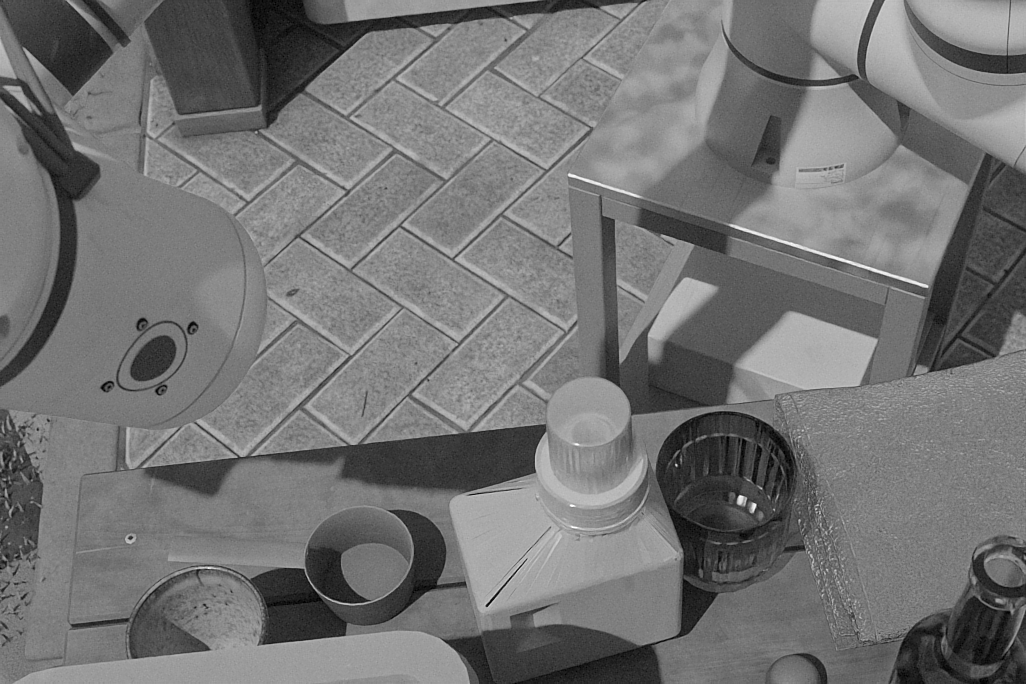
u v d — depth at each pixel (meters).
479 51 2.307
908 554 0.929
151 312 0.555
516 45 2.315
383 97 2.266
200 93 2.183
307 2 2.273
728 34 1.334
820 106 1.328
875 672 0.935
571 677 0.947
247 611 0.933
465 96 2.257
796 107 1.332
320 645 0.691
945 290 1.756
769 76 1.317
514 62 2.289
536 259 2.074
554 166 2.174
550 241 2.096
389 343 2.012
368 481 1.037
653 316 1.821
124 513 1.036
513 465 1.036
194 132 2.241
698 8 1.529
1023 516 0.940
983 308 1.983
